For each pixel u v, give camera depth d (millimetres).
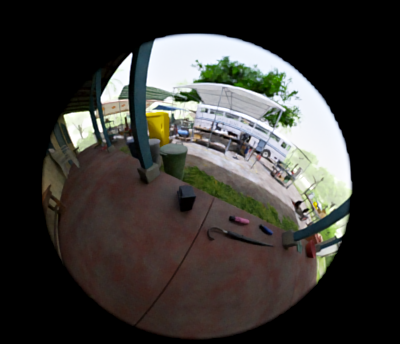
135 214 535
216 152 2901
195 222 607
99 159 959
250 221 669
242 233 576
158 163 1532
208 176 1712
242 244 503
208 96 2665
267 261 355
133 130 409
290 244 351
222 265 382
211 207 730
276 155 4401
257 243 486
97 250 189
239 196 1468
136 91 179
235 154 3326
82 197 369
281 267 255
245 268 348
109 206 488
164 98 2718
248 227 621
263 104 1555
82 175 550
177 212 640
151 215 570
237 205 1305
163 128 1928
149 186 766
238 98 2033
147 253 364
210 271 348
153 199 675
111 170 810
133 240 393
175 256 400
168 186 814
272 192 1849
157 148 1275
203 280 295
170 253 408
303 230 280
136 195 659
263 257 394
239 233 575
